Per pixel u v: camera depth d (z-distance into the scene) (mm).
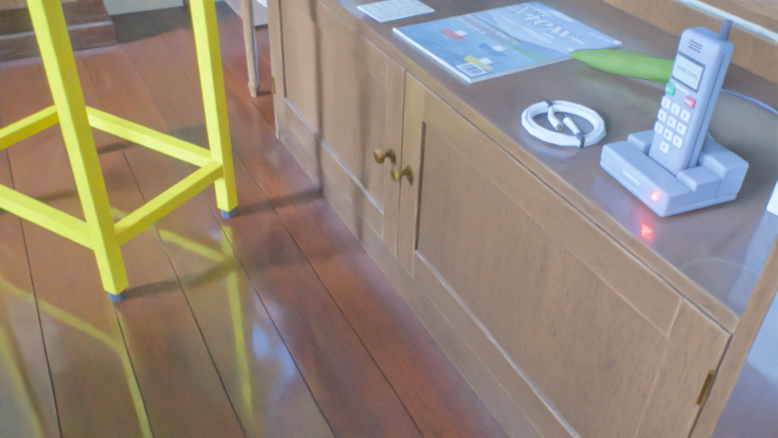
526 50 1092
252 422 1094
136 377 1165
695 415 716
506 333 1024
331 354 1210
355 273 1378
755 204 784
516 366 1014
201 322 1261
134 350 1204
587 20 1211
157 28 2313
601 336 830
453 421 1107
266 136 1785
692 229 744
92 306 1285
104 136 1761
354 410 1118
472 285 1079
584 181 811
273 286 1342
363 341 1236
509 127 906
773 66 1031
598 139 878
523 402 1015
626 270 752
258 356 1201
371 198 1337
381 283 1358
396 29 1143
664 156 779
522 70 1044
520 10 1227
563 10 1246
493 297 1031
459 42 1109
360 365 1192
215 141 1401
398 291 1334
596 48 1106
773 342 650
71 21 2116
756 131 916
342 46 1273
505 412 1077
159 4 2445
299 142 1640
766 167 847
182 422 1090
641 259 731
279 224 1496
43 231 1454
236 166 1671
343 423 1097
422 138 1093
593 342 847
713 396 688
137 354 1197
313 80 1469
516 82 1012
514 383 1024
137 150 1714
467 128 965
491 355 1064
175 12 2429
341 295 1327
